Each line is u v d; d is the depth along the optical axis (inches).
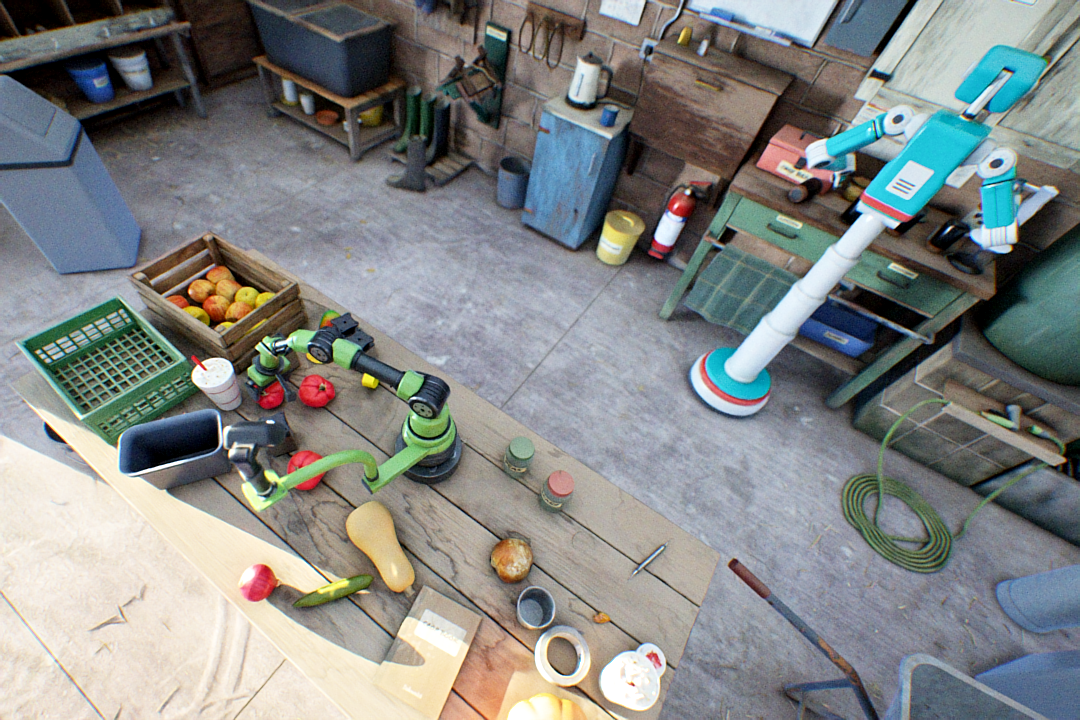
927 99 71.62
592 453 88.07
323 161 136.20
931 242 76.94
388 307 104.68
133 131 135.00
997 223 57.92
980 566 82.84
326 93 127.70
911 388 86.76
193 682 61.37
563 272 118.17
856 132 63.38
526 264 118.49
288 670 63.22
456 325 103.64
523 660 39.94
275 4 130.71
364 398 53.75
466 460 50.48
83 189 88.31
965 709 49.99
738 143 89.85
